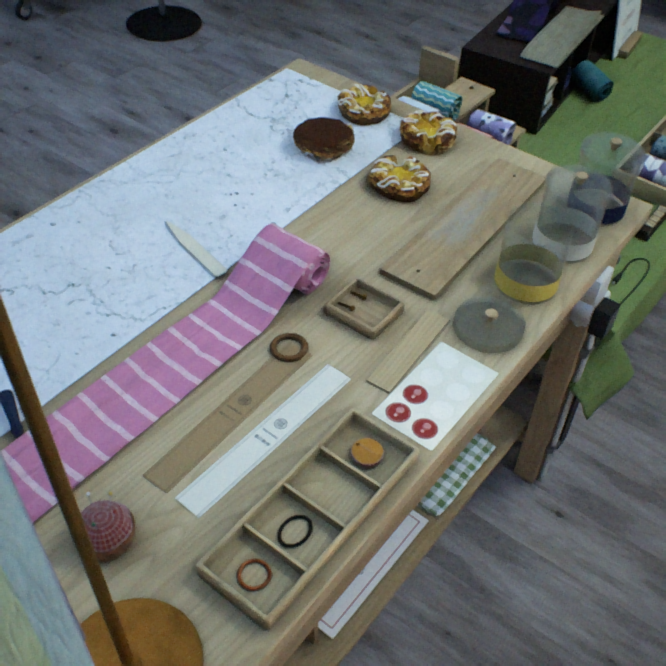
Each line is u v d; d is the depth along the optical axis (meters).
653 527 1.775
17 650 0.576
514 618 1.623
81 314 1.123
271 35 3.283
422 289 1.167
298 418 1.012
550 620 1.622
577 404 1.826
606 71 2.252
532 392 2.029
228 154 1.397
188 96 2.944
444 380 1.062
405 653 1.568
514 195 1.327
